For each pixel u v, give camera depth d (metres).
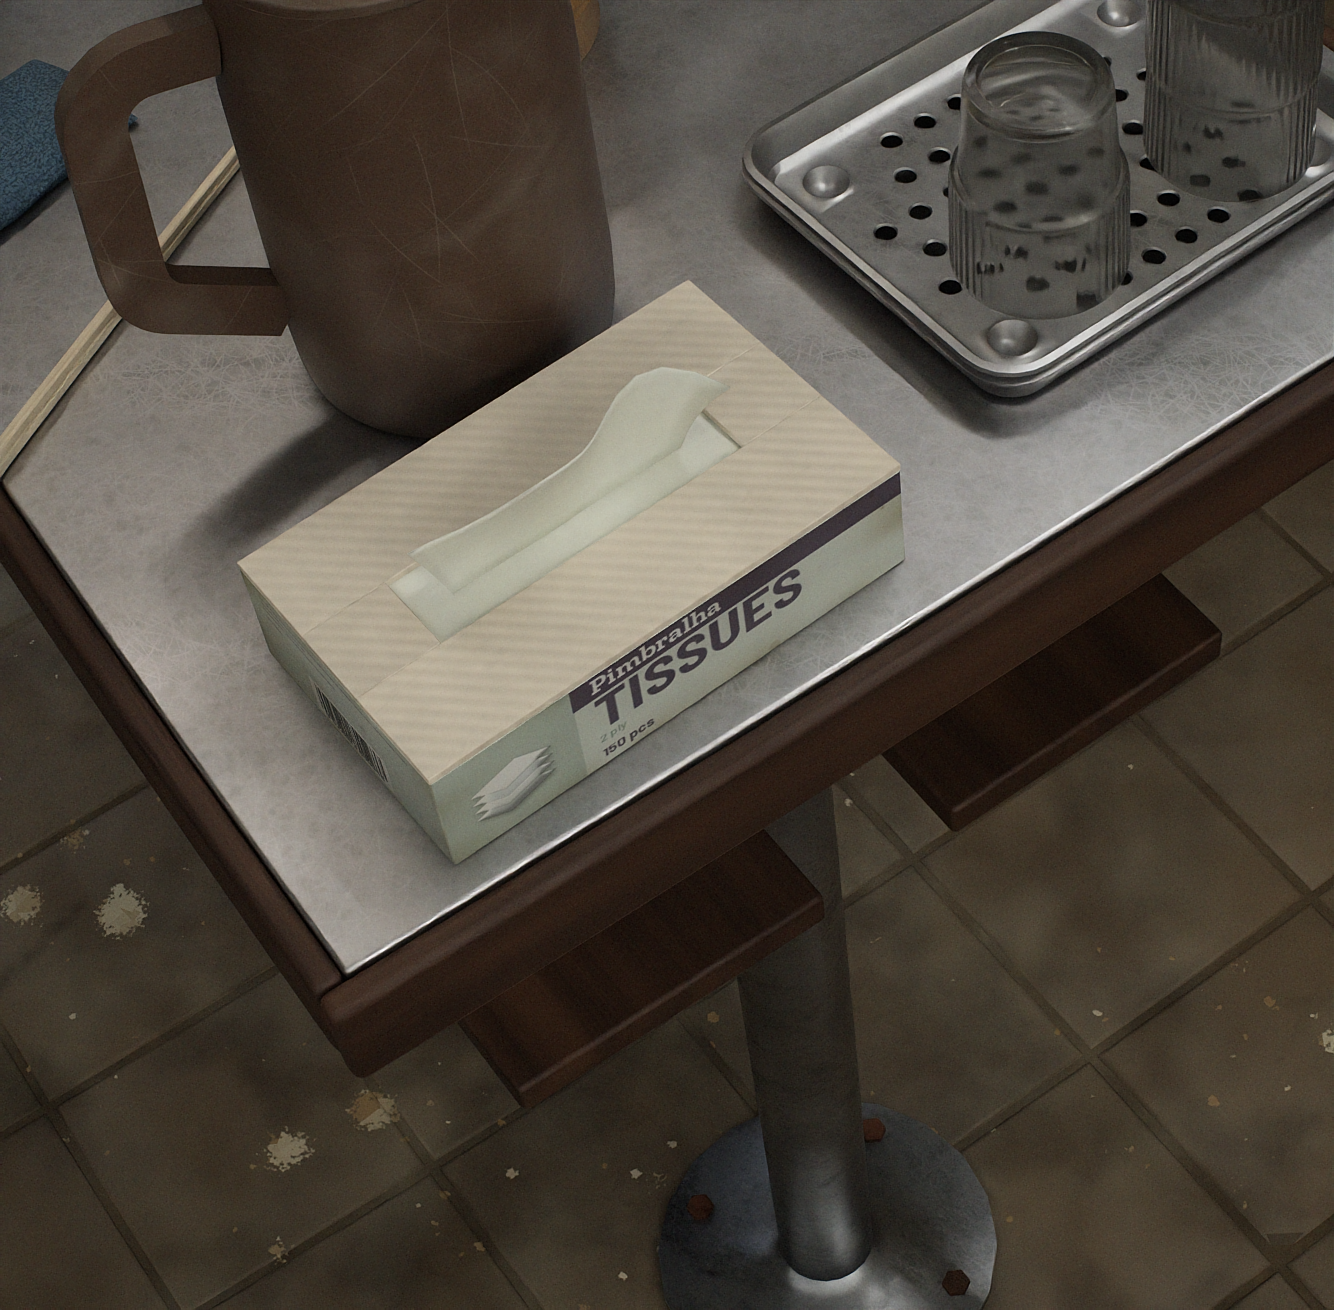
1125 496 0.930
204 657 0.928
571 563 0.872
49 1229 1.815
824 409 0.899
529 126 0.878
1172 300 0.973
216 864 0.891
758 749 0.884
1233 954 1.854
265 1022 1.900
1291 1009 1.821
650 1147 1.812
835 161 1.030
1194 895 1.883
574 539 0.881
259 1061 1.881
